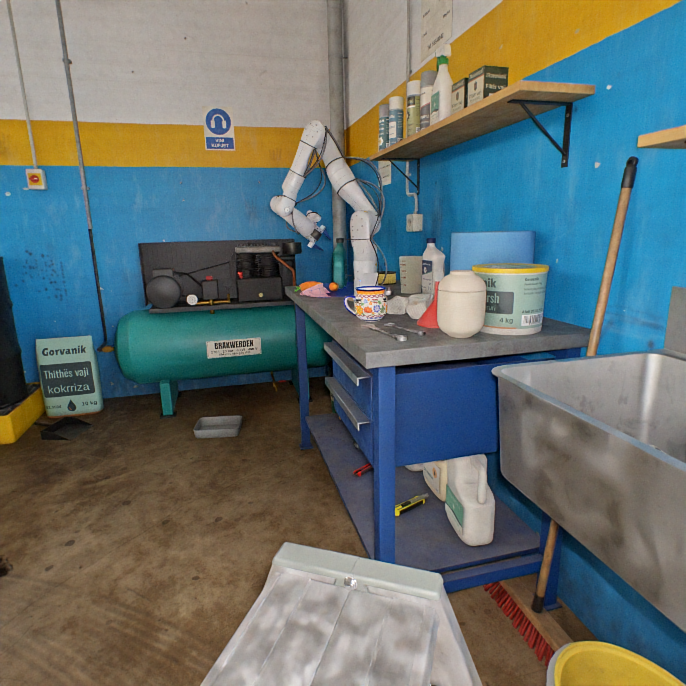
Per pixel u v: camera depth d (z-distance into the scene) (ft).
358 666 1.451
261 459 7.964
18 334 10.364
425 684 1.412
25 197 9.837
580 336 3.991
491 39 5.231
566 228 4.338
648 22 3.376
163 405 9.821
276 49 10.427
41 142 9.697
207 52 10.101
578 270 4.234
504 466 3.061
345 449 6.928
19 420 9.094
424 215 7.295
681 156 3.218
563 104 4.150
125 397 11.152
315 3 10.424
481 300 3.771
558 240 4.453
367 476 6.159
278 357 10.210
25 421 9.351
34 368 10.596
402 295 6.453
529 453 2.767
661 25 3.282
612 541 2.208
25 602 4.973
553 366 3.159
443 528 5.060
